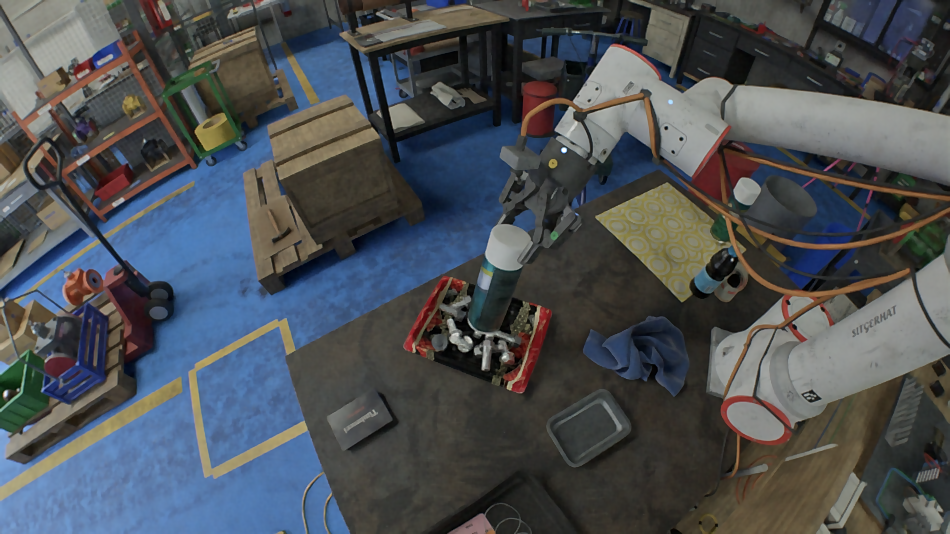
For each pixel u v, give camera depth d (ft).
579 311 2.446
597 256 2.733
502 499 1.752
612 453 1.882
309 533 3.594
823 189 7.556
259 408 4.535
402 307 2.485
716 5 9.583
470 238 6.387
